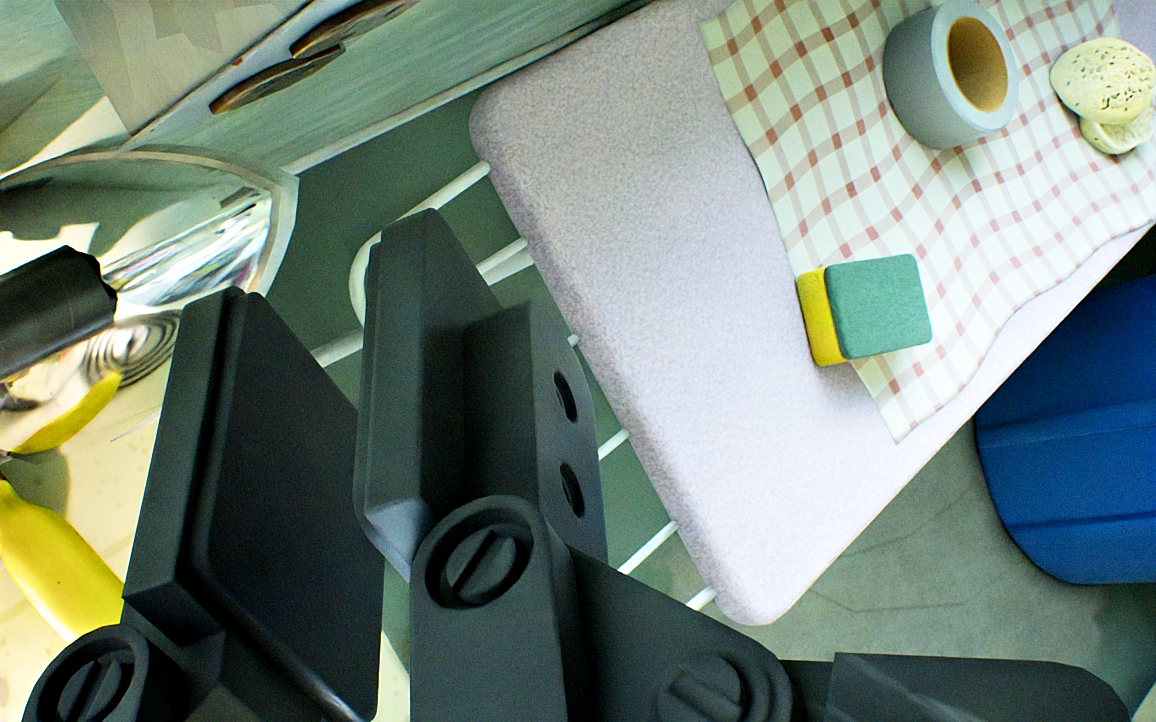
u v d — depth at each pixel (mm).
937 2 1133
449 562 112
